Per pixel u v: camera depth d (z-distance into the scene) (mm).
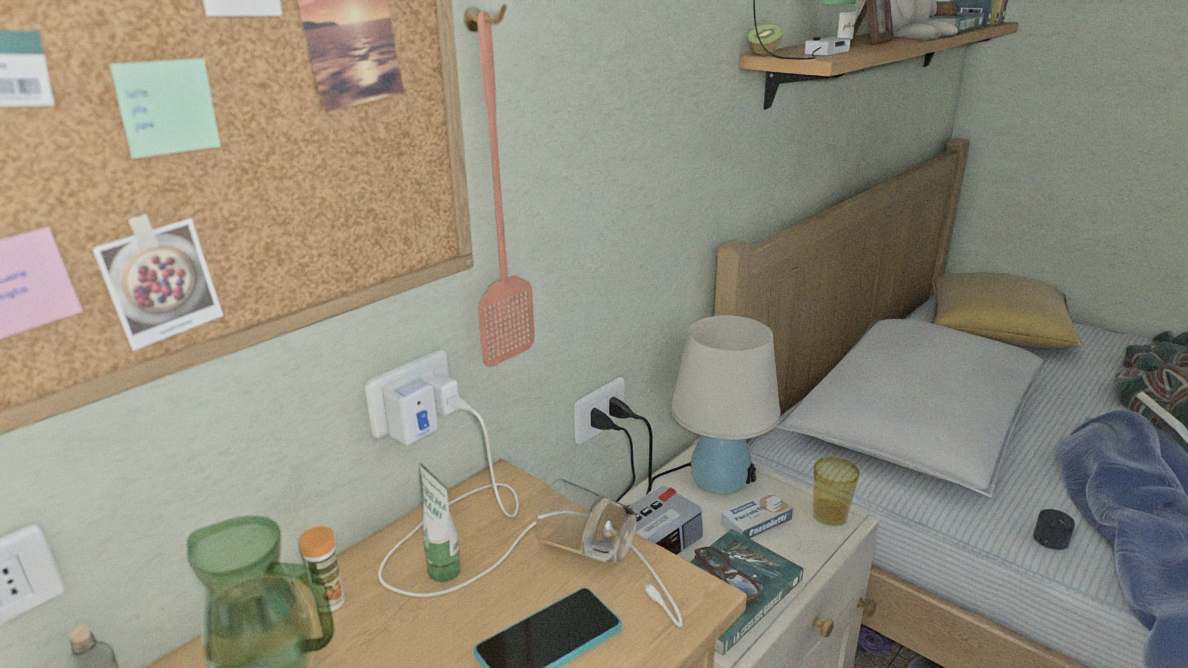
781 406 1778
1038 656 1278
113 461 747
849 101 1702
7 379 653
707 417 1307
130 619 803
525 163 1038
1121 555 1214
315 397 895
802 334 1754
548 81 1028
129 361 722
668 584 923
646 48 1155
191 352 757
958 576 1356
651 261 1315
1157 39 1874
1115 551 1232
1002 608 1324
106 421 732
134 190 685
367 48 811
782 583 1181
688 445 1591
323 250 839
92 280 680
